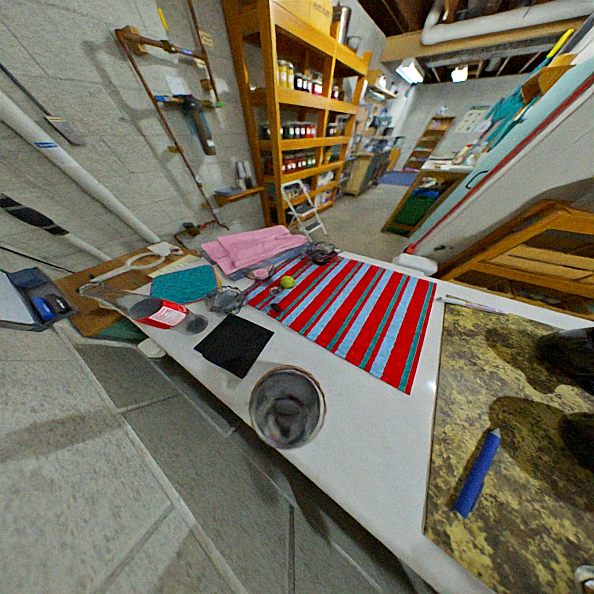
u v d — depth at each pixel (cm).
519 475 18.2
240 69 103.7
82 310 47.5
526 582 13.9
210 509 21.8
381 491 17.7
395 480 18.2
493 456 18.8
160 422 30.5
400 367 26.6
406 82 321.0
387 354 28.2
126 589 13.1
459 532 15.7
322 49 113.0
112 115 80.2
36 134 64.5
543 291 112.9
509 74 344.2
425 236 130.3
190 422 35.0
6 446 16.6
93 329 42.8
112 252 111.1
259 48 110.3
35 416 20.4
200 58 87.1
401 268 48.4
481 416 22.0
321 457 19.6
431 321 33.4
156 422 30.0
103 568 13.4
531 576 14.1
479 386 24.6
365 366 26.8
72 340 38.3
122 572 13.7
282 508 28.2
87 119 75.6
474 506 16.3
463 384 24.8
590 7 139.1
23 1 54.2
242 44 95.8
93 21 64.5
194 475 24.8
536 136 77.4
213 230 165.0
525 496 17.2
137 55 76.2
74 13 61.2
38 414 20.7
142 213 111.7
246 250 50.7
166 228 129.2
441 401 23.3
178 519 18.9
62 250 92.7
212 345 29.8
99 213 95.8
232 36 93.6
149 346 31.5
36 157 71.2
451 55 207.0
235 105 118.2
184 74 90.8
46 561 12.3
